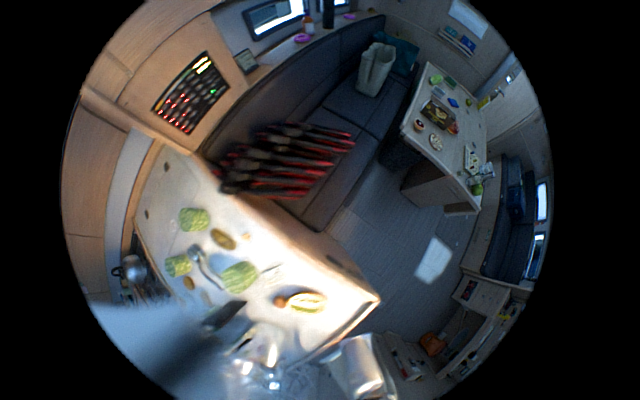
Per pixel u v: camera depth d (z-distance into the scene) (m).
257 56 0.748
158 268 0.424
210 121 0.491
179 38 0.159
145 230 0.466
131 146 0.393
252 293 0.386
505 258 0.494
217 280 0.400
